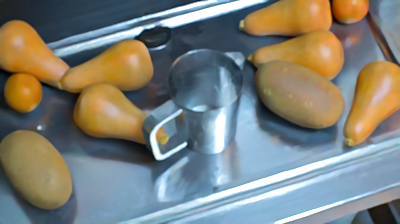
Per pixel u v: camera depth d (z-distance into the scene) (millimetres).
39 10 1221
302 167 1041
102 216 1030
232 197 1049
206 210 1040
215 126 1013
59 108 1117
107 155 1077
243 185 1029
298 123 1068
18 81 1081
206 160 1069
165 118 988
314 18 1119
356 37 1169
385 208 1880
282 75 1055
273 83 1056
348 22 1163
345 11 1146
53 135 1095
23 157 1001
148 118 992
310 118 1052
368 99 1048
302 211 1036
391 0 1215
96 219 1028
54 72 1108
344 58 1150
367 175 1060
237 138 1085
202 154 1074
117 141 1088
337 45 1090
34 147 1012
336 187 1052
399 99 1056
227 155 1072
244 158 1069
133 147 1082
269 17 1143
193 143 1054
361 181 1056
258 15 1150
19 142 1019
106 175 1061
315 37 1088
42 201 995
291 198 1046
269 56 1115
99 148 1083
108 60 1082
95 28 1167
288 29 1140
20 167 997
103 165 1069
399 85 1052
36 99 1088
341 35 1172
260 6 1203
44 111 1115
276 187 1051
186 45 1168
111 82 1088
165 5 1219
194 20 1192
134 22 1176
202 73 1062
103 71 1083
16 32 1086
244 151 1075
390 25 1190
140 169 1064
